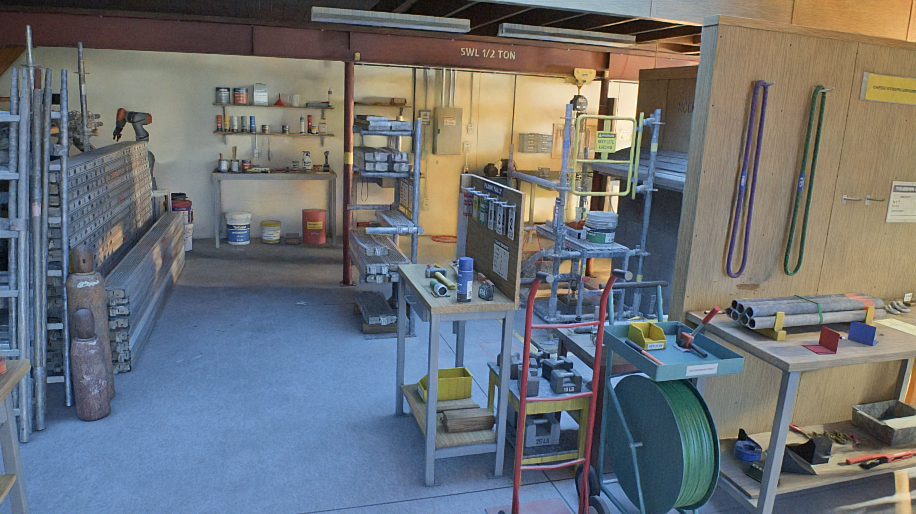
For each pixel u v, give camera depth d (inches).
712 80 106.13
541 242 346.09
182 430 132.40
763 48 107.57
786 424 97.72
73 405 139.95
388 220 187.12
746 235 113.83
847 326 110.79
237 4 183.10
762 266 118.59
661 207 213.33
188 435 130.57
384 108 327.30
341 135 324.30
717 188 111.50
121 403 142.39
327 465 122.65
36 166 129.49
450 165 344.58
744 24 105.23
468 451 118.44
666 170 194.23
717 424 124.71
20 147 125.21
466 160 345.33
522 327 207.78
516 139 351.89
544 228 220.42
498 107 344.62
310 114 317.48
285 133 310.68
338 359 174.43
